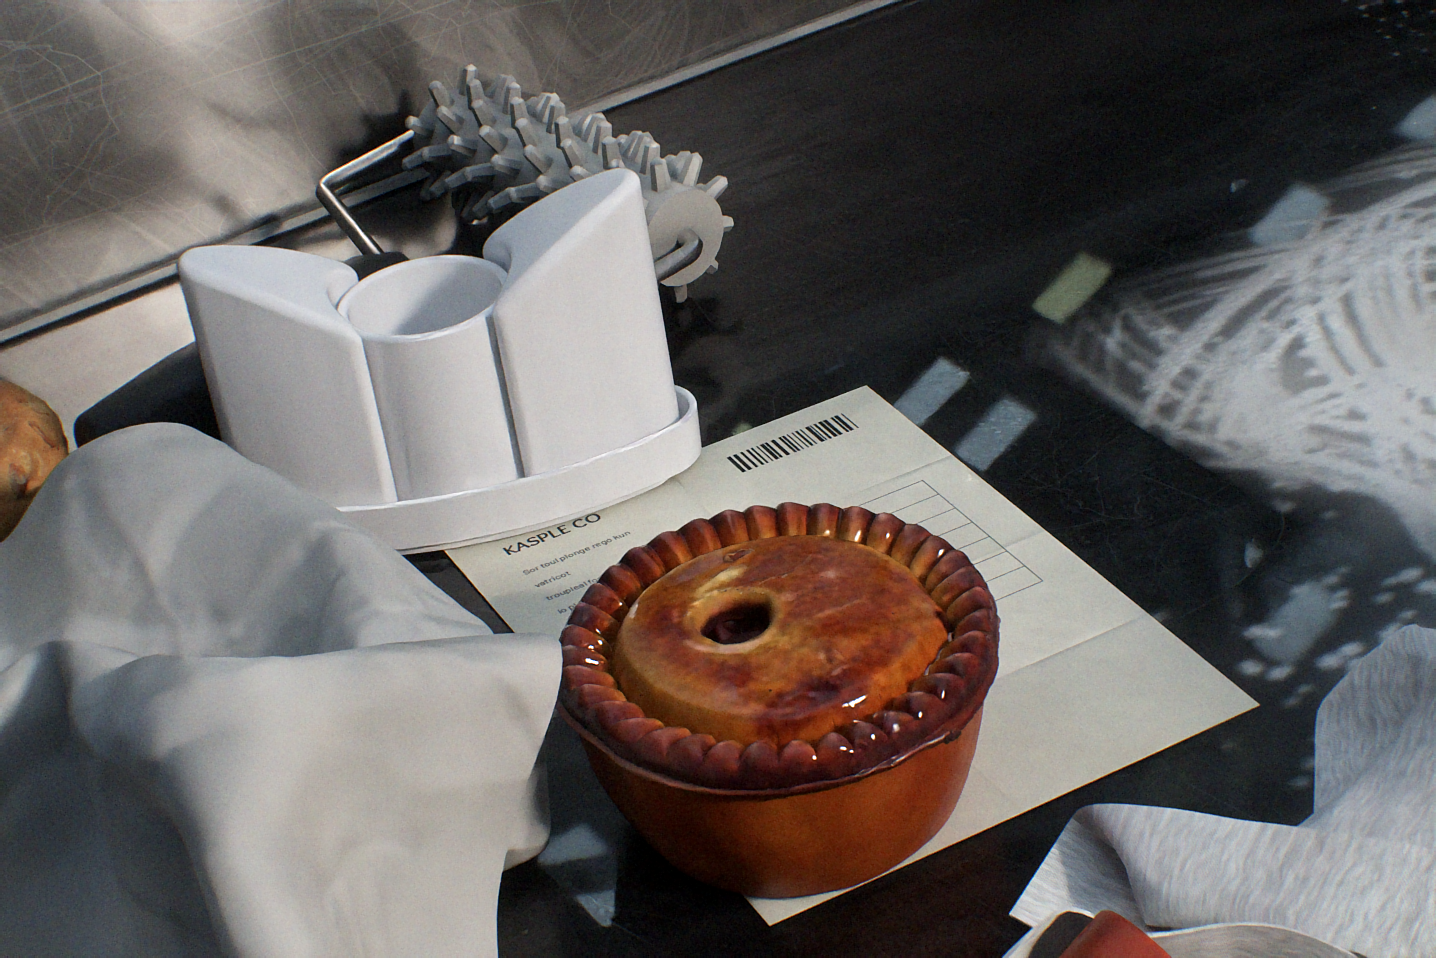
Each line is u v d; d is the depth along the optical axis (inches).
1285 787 24.87
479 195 34.86
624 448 29.51
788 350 32.18
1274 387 30.26
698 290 33.59
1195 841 23.18
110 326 34.68
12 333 34.71
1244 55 37.08
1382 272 31.98
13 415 30.95
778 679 23.84
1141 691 26.20
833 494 29.56
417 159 35.18
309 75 35.68
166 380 31.37
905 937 23.89
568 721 24.32
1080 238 33.51
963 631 24.34
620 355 29.22
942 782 24.18
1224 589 27.41
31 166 34.18
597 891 24.86
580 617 25.10
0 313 34.75
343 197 36.51
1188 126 35.58
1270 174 34.27
